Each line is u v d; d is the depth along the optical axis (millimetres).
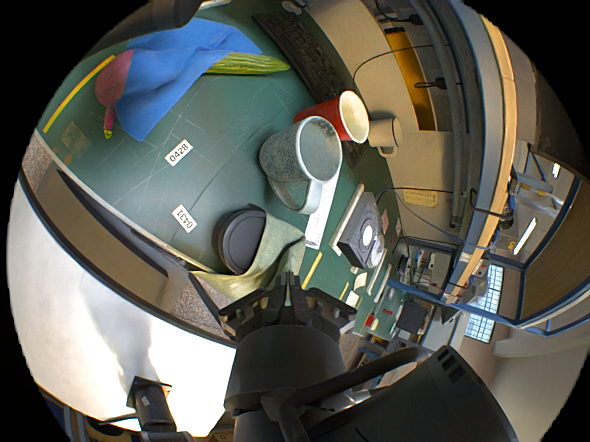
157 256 629
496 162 135
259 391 62
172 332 221
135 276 496
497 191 167
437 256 1011
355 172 444
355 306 653
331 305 164
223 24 94
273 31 145
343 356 3029
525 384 688
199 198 202
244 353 88
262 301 181
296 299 162
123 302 158
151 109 112
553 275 203
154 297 568
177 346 229
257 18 111
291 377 68
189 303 919
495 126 96
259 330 101
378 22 1461
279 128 254
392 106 374
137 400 141
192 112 154
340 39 229
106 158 95
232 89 175
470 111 181
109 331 139
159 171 153
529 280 400
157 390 184
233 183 231
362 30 180
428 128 480
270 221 229
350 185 440
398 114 388
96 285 124
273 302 156
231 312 146
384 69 273
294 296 167
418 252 1671
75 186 254
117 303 151
